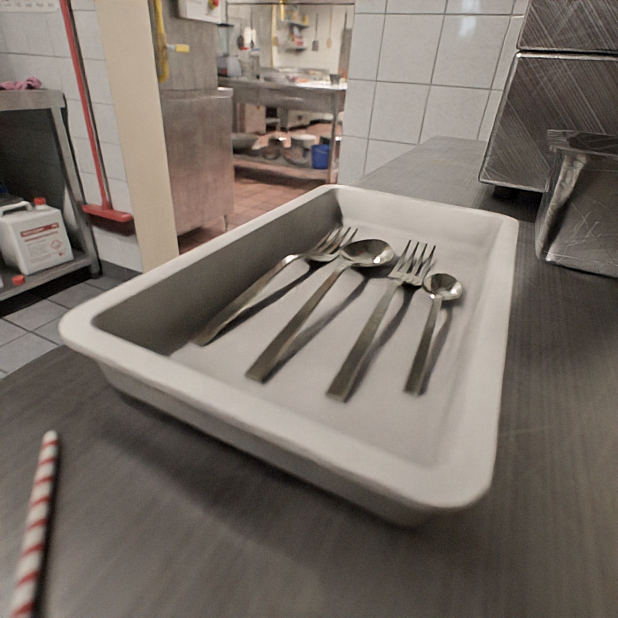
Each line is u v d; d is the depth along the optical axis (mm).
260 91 3533
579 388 217
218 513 146
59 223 1877
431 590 128
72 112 1697
